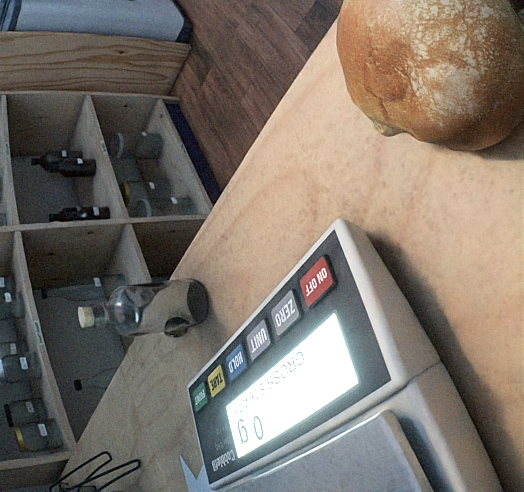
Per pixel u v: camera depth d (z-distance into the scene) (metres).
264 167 0.321
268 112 1.701
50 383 1.135
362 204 0.259
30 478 1.099
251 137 1.788
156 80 2.163
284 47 1.603
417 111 0.176
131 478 0.594
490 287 0.201
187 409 0.435
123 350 1.698
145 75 2.106
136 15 1.850
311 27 1.490
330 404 0.224
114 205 1.660
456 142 0.181
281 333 0.263
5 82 1.738
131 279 1.581
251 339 0.289
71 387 1.508
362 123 0.253
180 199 1.959
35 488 1.232
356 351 0.214
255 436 0.277
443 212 0.219
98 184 1.784
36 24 1.624
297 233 0.301
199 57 2.037
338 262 0.232
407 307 0.223
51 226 1.428
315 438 0.234
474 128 0.167
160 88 2.217
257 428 0.277
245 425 0.289
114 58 1.940
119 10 1.799
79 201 1.992
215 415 0.325
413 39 0.154
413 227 0.234
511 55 0.145
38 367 1.203
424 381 0.195
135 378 0.528
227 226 0.359
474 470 0.177
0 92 1.656
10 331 1.507
